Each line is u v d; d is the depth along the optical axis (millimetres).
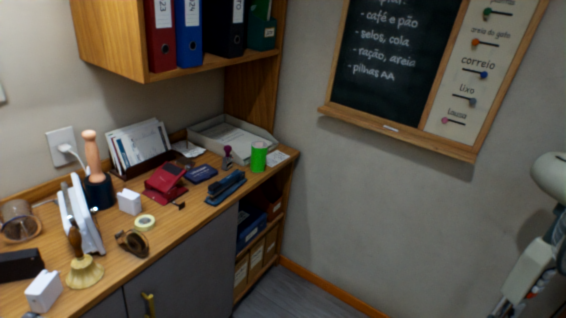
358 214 1497
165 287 992
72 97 1004
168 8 841
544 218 1099
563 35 909
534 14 913
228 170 1299
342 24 1206
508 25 958
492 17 971
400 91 1190
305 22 1296
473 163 1085
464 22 1012
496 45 990
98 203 995
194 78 1411
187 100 1422
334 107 1347
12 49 836
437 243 1341
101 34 879
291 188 1658
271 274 1840
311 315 1649
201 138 1417
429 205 1299
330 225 1610
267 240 1665
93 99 1063
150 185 1088
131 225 974
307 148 1515
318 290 1785
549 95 973
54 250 862
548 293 1180
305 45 1332
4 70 837
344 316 1667
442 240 1324
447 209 1266
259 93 1496
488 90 1044
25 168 962
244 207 1577
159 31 843
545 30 925
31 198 993
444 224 1295
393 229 1428
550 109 984
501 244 1206
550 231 856
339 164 1454
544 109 992
